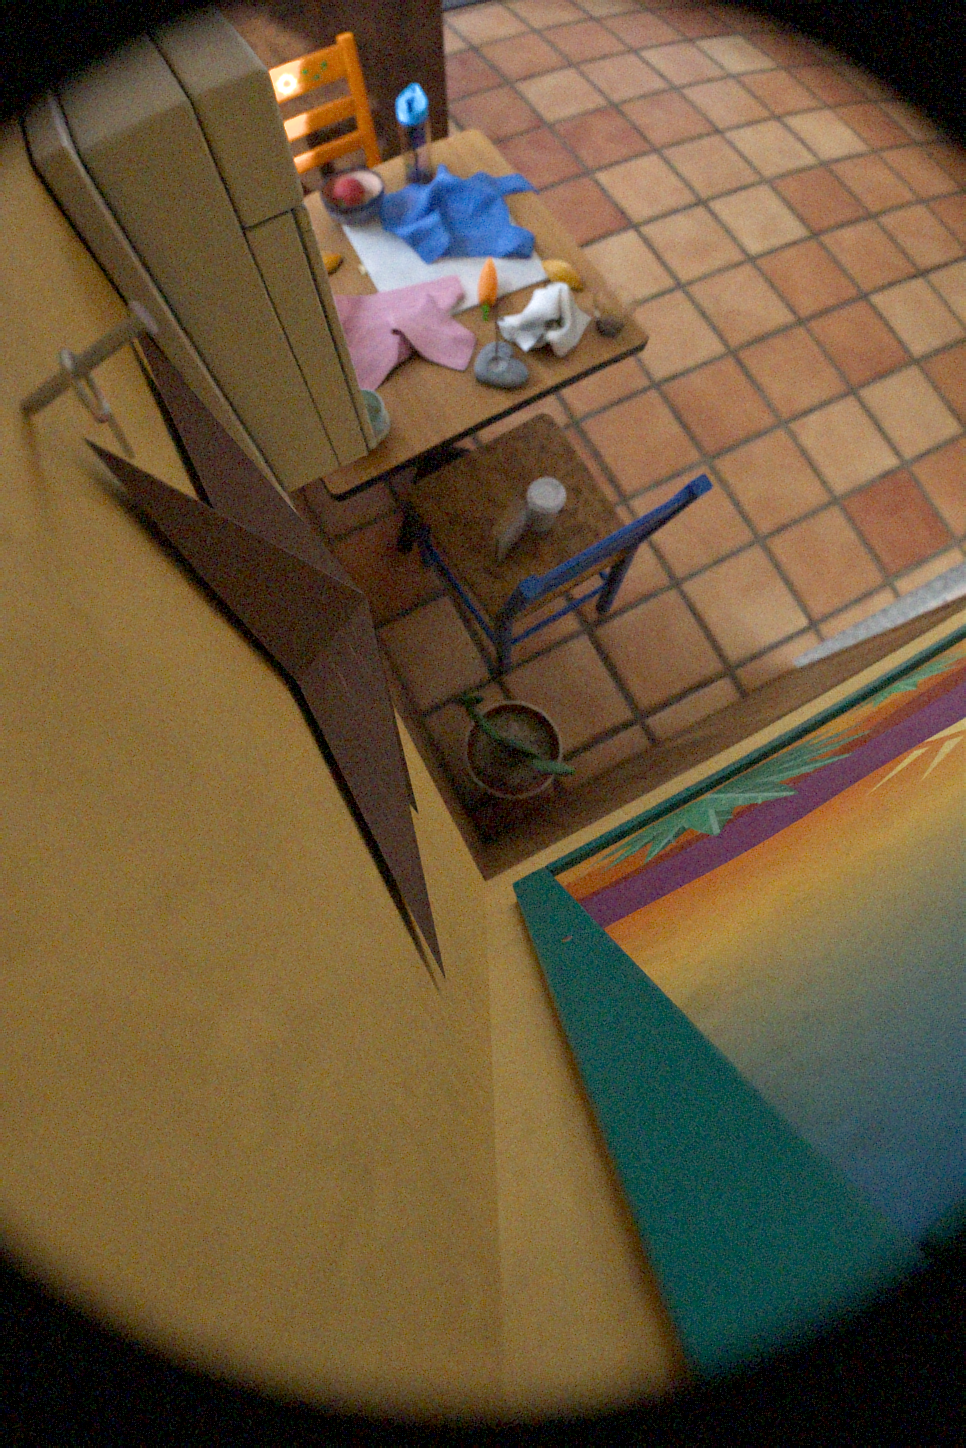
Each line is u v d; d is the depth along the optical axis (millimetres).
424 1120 161
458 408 1292
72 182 276
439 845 578
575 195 2273
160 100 284
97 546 147
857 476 2060
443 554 2030
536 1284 136
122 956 83
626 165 2300
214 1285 62
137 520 189
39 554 116
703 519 2037
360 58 1672
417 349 1286
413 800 473
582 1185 168
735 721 1349
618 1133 153
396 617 2002
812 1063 154
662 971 268
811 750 562
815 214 2254
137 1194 61
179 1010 88
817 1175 105
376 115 1885
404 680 1963
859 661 1146
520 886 619
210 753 154
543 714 1705
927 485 2052
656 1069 174
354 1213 101
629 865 506
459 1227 140
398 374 1307
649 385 2128
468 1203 155
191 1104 79
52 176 267
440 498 1574
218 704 179
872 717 550
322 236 1376
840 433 2087
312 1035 126
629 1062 187
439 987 268
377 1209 109
